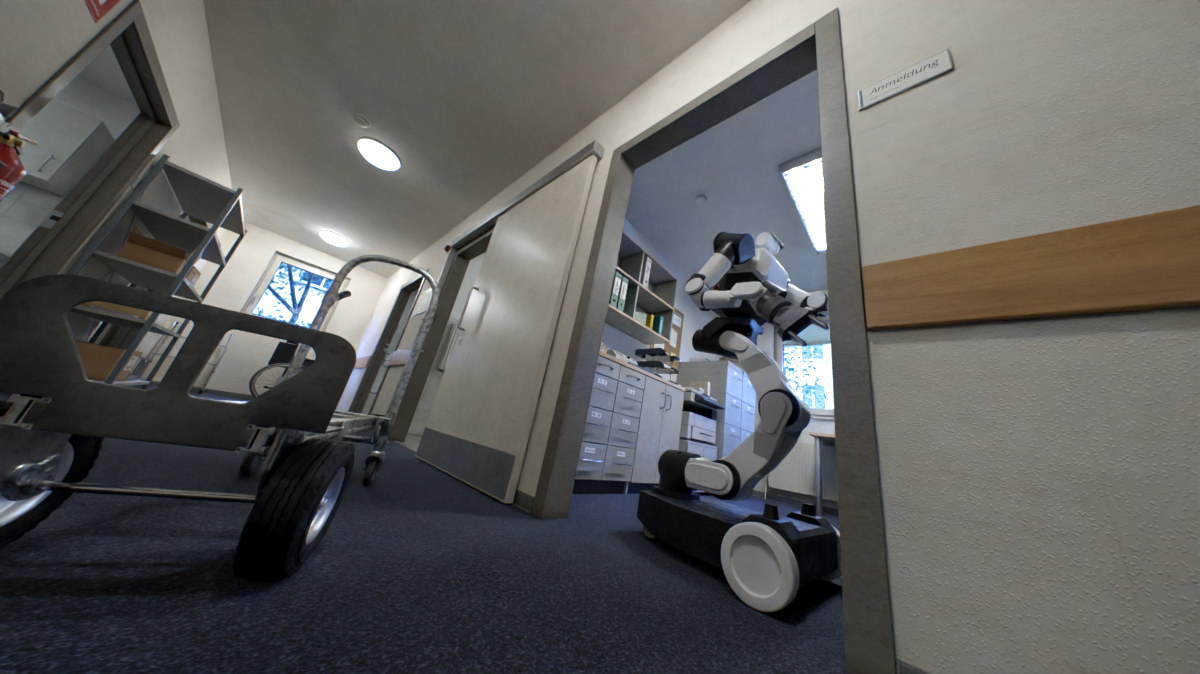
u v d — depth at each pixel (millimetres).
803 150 2319
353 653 467
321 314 1349
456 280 3468
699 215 3132
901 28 1028
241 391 4727
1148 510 488
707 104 1564
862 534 673
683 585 905
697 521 1074
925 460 659
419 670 458
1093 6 737
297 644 466
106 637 423
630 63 1973
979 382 648
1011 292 647
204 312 578
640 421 2408
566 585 785
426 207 3773
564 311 1738
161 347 4252
